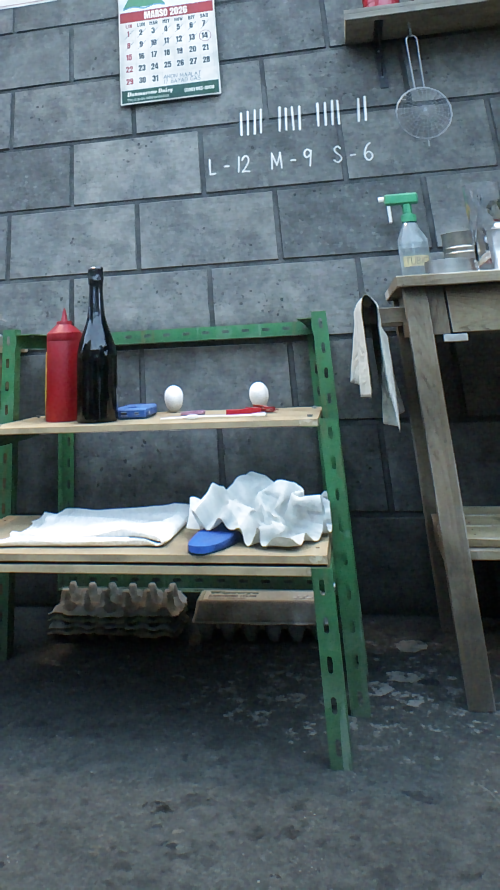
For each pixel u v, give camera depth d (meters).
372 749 1.104
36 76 2.340
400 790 0.998
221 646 1.524
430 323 1.406
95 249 2.100
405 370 1.719
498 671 1.343
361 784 1.017
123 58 2.269
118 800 1.009
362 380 1.422
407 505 1.711
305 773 1.050
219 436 1.862
